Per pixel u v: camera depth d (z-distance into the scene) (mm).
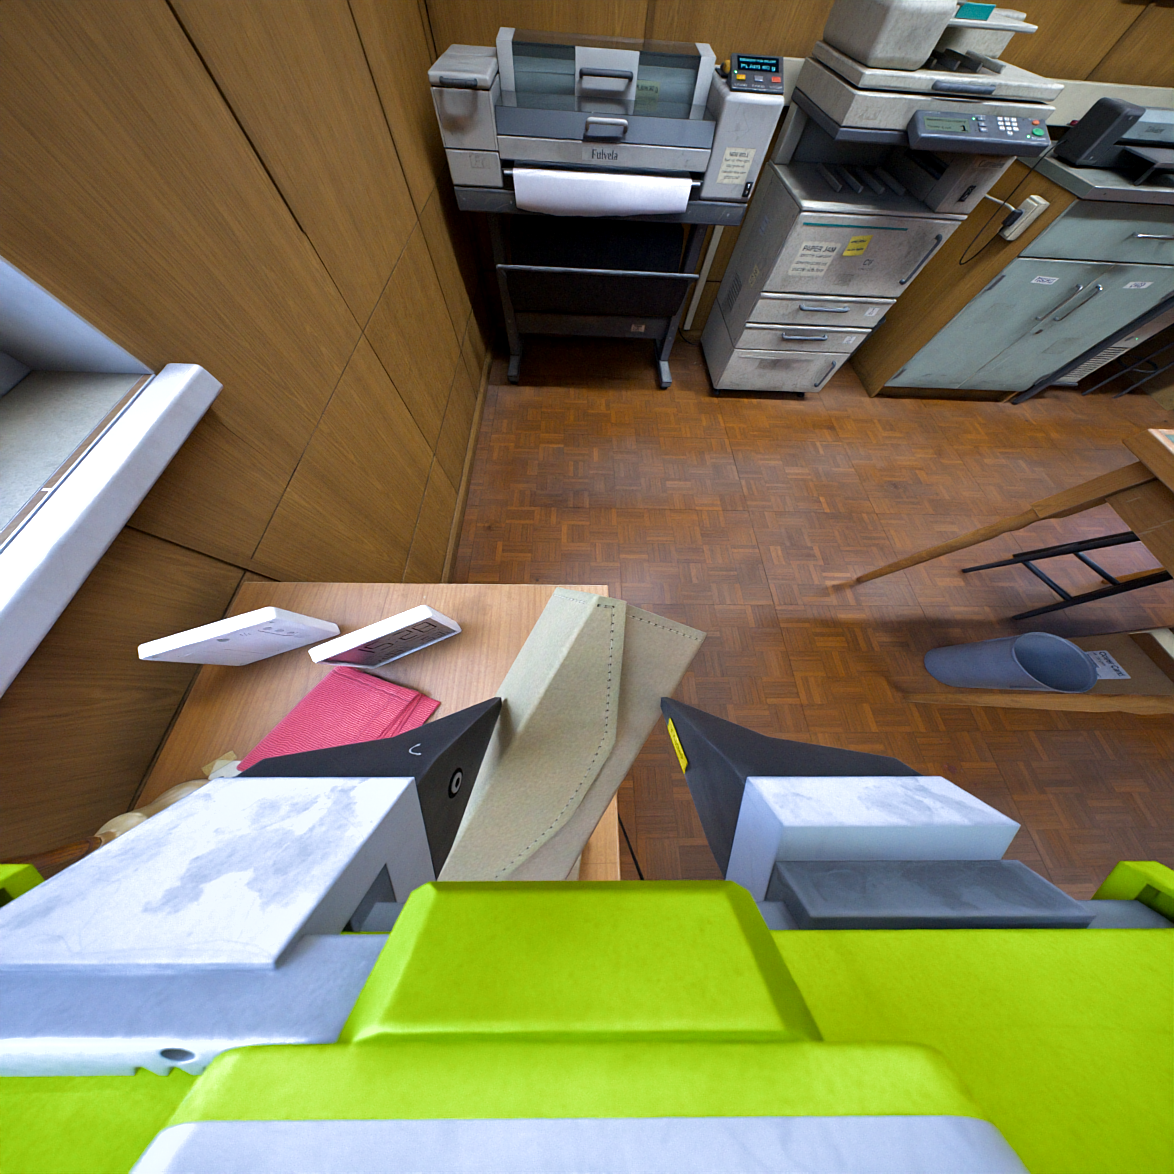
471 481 1454
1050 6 1012
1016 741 1082
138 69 349
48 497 291
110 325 330
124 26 338
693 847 923
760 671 1145
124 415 335
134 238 347
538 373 1798
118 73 333
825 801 53
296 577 556
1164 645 1129
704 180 1061
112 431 325
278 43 512
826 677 1146
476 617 428
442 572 1180
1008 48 1078
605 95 1020
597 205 1103
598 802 122
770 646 1186
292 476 547
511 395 1711
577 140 982
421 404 1005
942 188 1053
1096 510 1538
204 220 412
